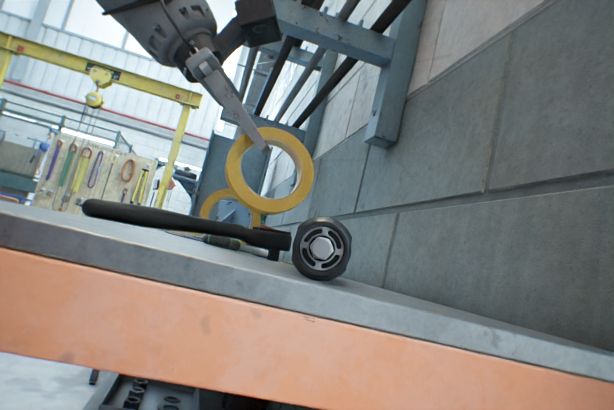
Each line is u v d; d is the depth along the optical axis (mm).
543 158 387
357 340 170
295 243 215
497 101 480
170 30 520
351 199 888
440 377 176
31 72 9454
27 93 9318
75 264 150
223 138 2227
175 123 10030
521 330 233
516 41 480
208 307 158
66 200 5884
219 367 157
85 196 6000
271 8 525
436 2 729
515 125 438
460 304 446
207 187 2189
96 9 9878
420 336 177
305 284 168
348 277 783
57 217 213
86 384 2303
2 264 144
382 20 713
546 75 413
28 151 7003
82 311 148
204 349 156
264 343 161
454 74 596
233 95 506
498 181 440
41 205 5867
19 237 147
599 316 295
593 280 307
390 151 750
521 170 411
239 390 158
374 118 746
